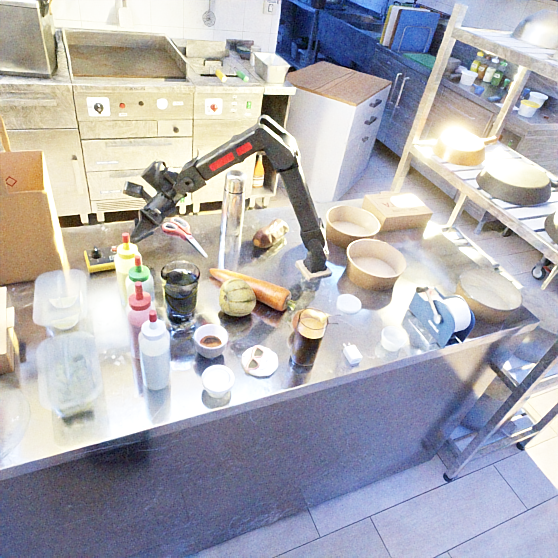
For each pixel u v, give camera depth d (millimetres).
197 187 1107
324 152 3103
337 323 1123
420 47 3814
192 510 1184
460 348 1153
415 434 1498
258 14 2891
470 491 1753
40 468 782
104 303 1062
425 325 1150
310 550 1508
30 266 1058
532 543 1632
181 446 936
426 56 3701
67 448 783
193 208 2877
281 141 1006
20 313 1002
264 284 1116
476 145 1579
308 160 3200
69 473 839
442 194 3757
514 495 1766
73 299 1030
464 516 1673
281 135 1056
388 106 3867
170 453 938
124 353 958
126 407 860
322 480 1437
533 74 3077
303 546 1514
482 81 3356
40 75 2061
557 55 1187
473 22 3799
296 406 1021
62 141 2243
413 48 3794
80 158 2333
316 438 1190
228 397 910
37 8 1890
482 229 3391
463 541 1602
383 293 1242
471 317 1086
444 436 1648
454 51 3665
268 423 1023
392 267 1322
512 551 1600
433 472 1793
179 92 2306
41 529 937
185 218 1387
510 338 1259
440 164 1551
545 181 1397
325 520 1590
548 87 2995
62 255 1157
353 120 2900
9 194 929
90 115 2210
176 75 2380
